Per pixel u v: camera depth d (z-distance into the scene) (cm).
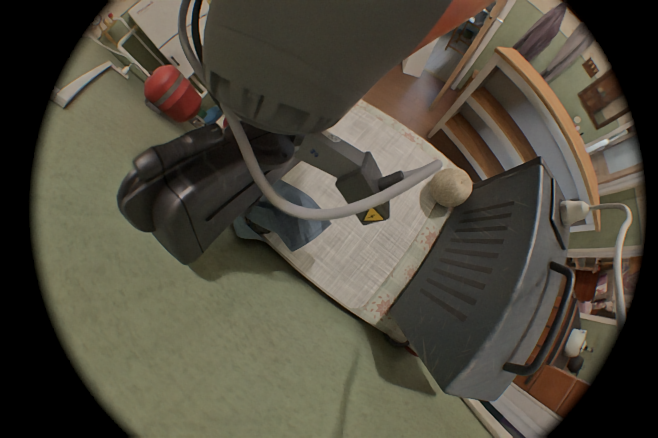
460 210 25.8
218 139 5.9
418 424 6.6
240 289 15.0
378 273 27.2
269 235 28.5
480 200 21.3
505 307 8.1
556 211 8.6
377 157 31.4
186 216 5.2
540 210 9.3
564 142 25.5
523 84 31.2
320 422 5.4
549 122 29.1
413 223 28.9
